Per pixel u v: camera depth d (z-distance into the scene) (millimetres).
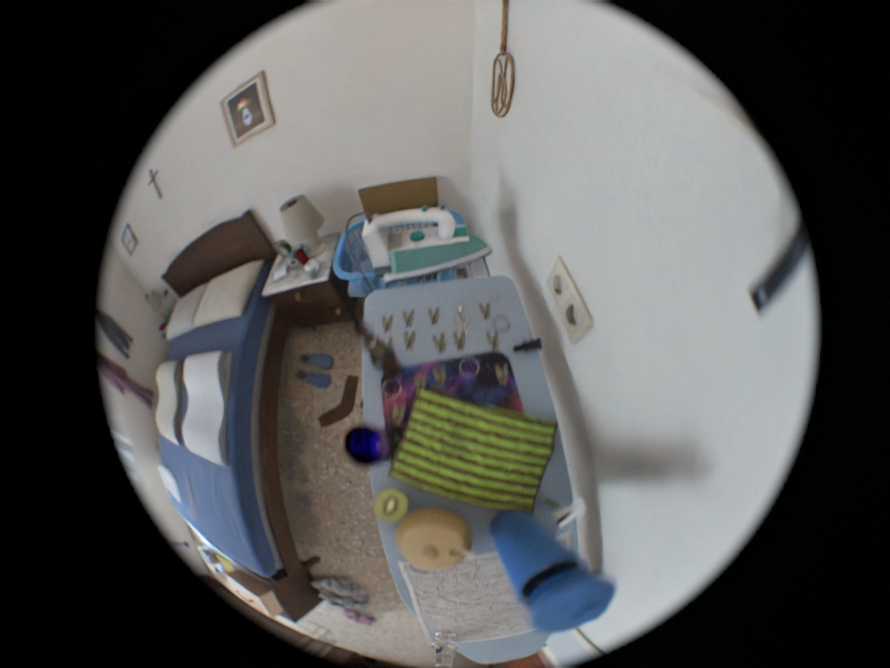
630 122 129
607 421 297
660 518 132
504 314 461
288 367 1282
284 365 1287
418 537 204
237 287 842
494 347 425
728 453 72
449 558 188
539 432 338
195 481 374
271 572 283
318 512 845
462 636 111
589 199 268
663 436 176
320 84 386
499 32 201
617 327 270
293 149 616
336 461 1023
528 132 360
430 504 290
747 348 73
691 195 105
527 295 592
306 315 1169
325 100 468
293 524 761
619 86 102
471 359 410
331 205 963
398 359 413
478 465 319
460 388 386
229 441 560
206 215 623
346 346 1371
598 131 187
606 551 211
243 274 888
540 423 345
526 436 329
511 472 313
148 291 613
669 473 149
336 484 954
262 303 978
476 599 182
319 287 997
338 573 624
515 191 525
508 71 299
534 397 379
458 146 826
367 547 770
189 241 664
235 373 719
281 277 957
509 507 275
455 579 211
